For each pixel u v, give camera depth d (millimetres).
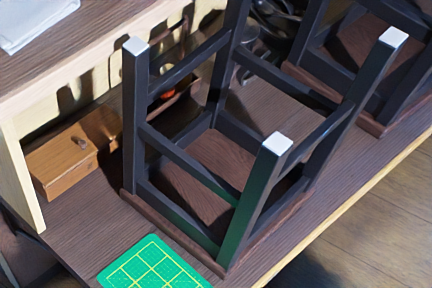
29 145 1161
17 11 748
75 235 1049
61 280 1792
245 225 815
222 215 1039
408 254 1866
